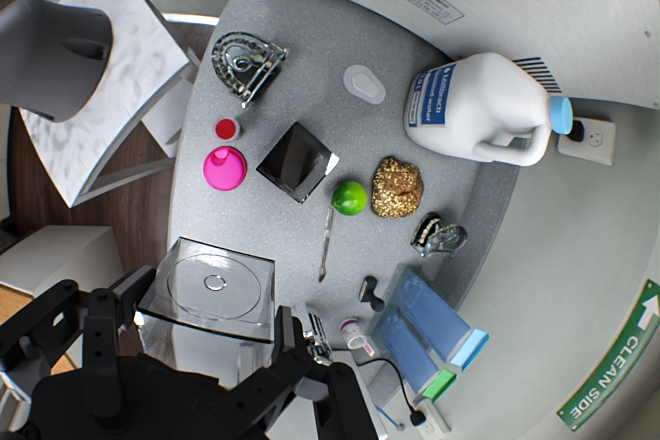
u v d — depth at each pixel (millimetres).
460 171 442
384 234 442
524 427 182
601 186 186
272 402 54
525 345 268
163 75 269
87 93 219
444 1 188
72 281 59
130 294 81
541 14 111
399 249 464
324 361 321
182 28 822
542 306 263
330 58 314
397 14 260
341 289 462
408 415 454
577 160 233
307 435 278
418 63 345
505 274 359
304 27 286
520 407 214
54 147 229
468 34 234
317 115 341
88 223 996
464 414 315
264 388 59
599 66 101
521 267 328
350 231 422
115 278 1042
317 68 315
